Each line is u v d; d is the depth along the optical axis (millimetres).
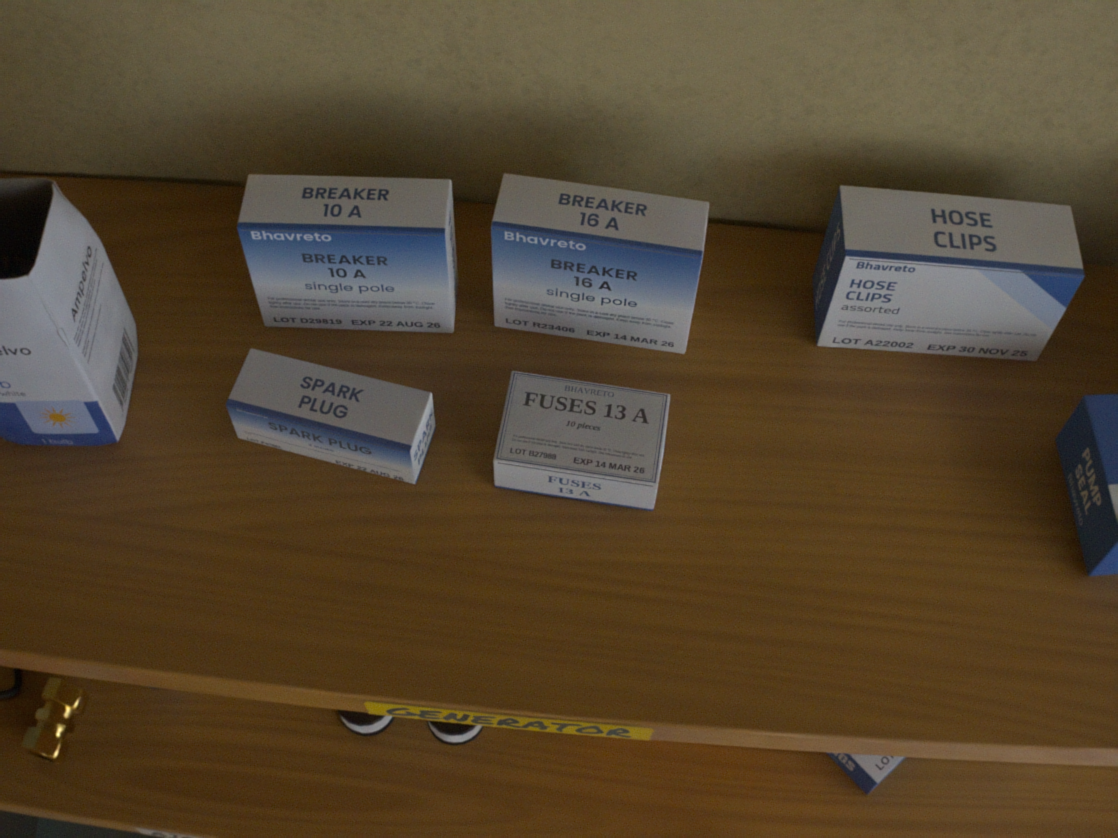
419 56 580
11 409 555
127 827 839
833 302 593
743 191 642
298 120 622
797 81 574
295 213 559
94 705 871
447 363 613
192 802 842
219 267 636
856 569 568
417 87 597
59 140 644
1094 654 551
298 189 566
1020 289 575
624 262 566
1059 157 597
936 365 621
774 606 559
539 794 854
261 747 863
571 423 570
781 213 654
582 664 544
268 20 566
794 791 860
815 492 586
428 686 537
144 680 546
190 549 563
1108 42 531
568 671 542
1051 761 544
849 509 582
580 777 861
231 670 537
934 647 551
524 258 575
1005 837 845
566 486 569
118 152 650
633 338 614
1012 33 535
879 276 574
